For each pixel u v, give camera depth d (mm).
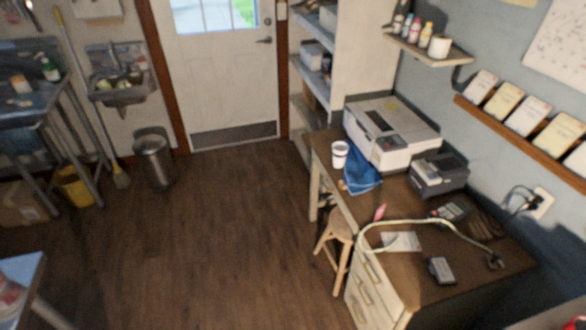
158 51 2202
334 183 1472
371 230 1246
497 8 1123
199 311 1734
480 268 1116
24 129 1669
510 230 1254
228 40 2322
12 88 1879
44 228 2168
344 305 1767
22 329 839
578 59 899
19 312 845
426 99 1602
